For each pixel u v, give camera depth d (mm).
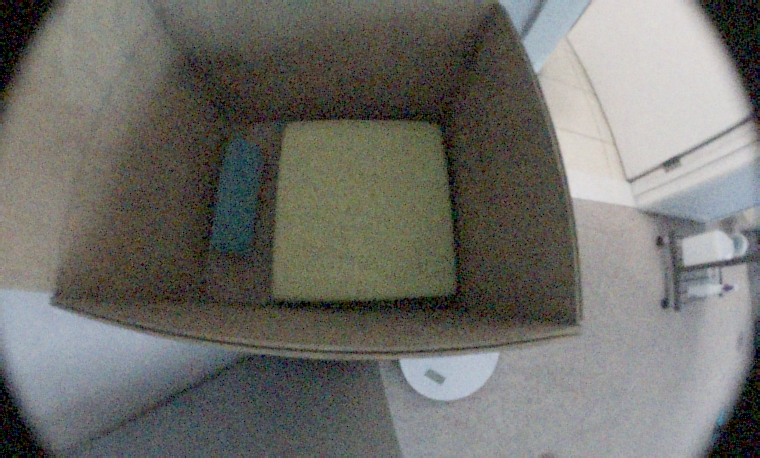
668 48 490
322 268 325
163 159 248
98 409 167
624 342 718
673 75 512
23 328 99
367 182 352
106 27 119
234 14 204
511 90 200
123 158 185
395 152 364
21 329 97
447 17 222
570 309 136
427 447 628
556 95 935
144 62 182
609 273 773
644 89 672
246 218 334
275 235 331
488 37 226
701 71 386
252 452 217
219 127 370
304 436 270
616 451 614
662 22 465
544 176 167
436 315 259
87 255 147
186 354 372
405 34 250
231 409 309
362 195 348
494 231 248
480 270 277
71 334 156
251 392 386
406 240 338
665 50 507
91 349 180
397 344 120
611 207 833
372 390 453
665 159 641
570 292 138
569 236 142
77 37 95
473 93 283
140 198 216
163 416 236
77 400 142
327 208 342
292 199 342
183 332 112
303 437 268
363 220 341
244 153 340
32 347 105
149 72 194
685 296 776
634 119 764
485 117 258
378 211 345
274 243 328
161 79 216
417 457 620
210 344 112
